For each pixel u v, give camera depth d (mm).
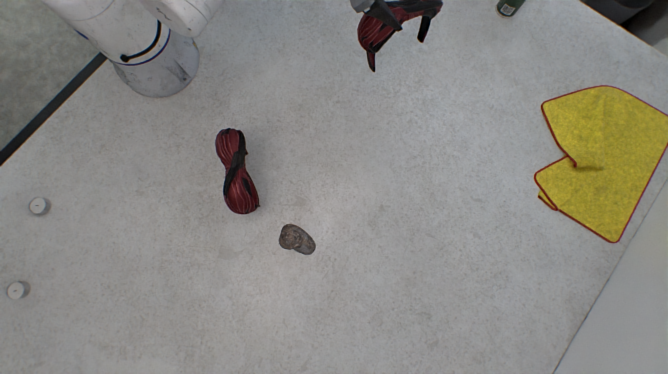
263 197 741
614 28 836
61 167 744
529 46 822
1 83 1653
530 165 767
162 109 773
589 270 728
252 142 763
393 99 789
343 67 801
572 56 819
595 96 796
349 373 680
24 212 724
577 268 728
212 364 678
